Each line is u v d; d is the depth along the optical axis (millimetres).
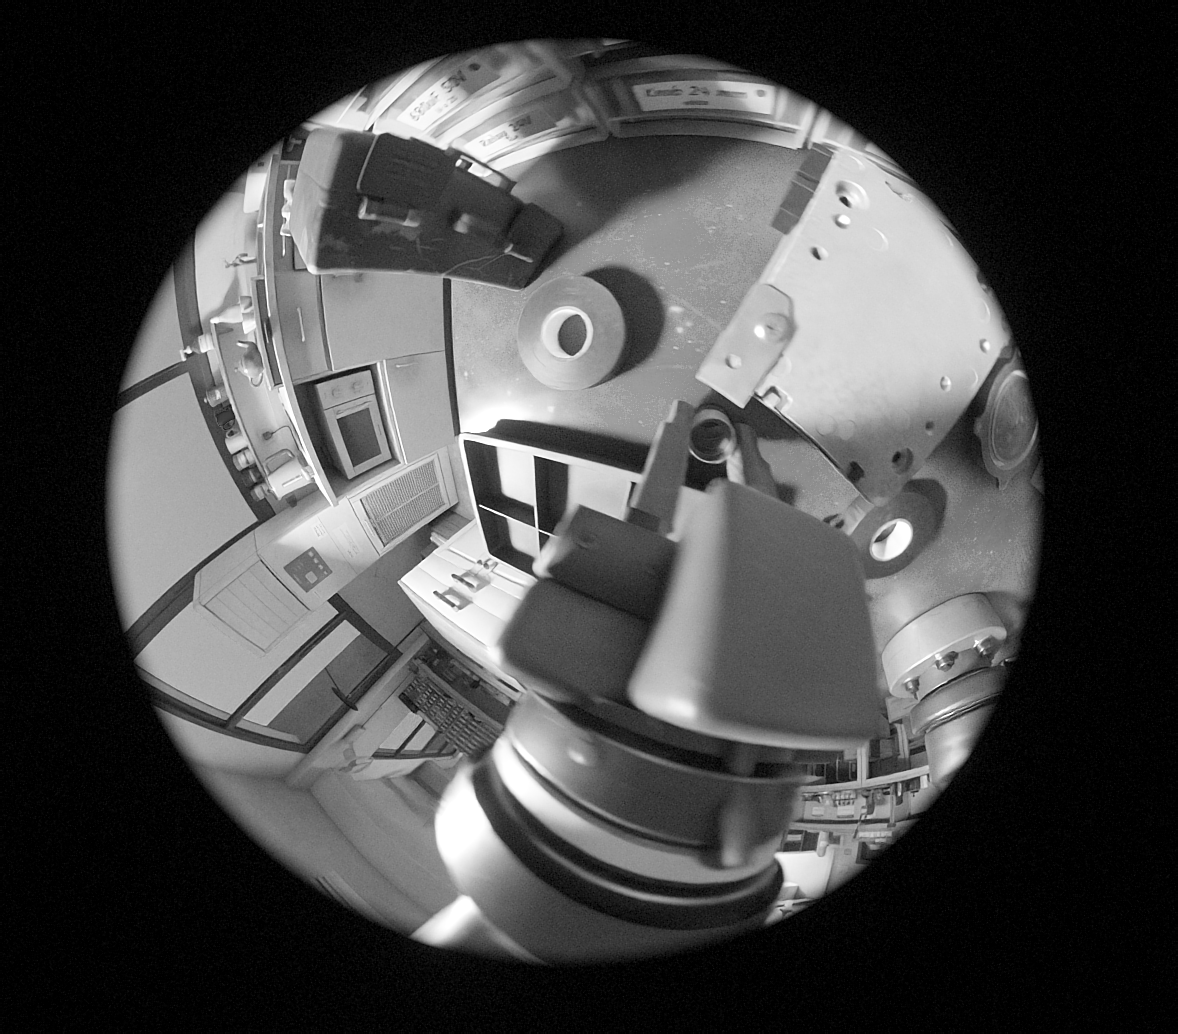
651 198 76
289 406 508
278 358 387
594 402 169
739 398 84
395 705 1827
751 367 75
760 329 64
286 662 870
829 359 58
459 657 1779
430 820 1442
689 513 176
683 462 87
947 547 64
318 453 948
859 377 53
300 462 730
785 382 72
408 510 1420
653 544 51
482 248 87
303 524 784
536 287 137
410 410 981
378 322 658
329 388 654
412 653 2023
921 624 85
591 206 90
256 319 267
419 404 1013
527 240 92
